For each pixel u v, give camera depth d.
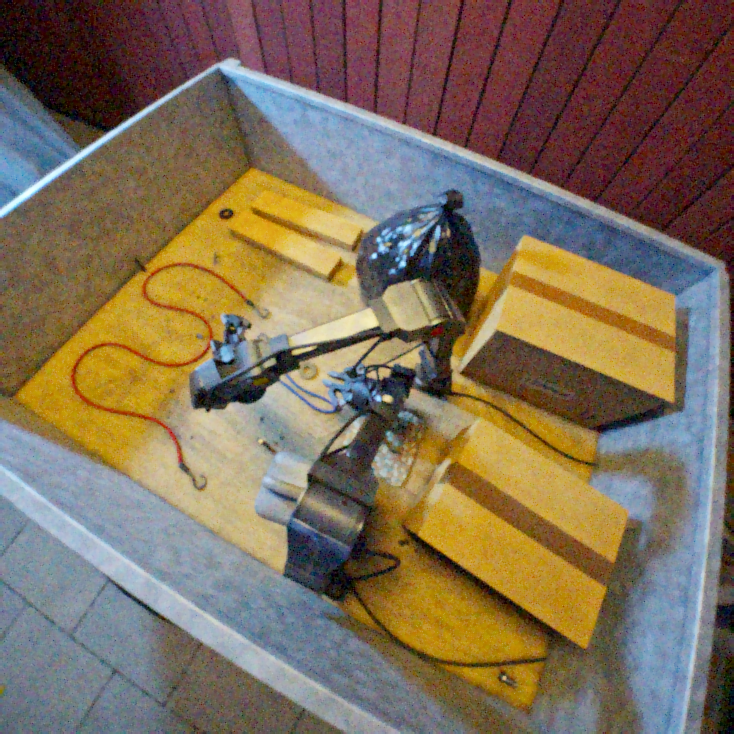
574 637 0.494
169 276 0.942
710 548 0.449
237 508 0.712
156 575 0.396
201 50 1.171
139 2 1.106
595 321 0.674
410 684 0.490
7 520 1.071
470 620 0.659
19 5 1.347
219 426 0.781
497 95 0.879
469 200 0.868
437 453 0.795
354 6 0.851
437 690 0.515
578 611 0.510
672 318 0.696
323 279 0.971
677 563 0.486
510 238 0.906
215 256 0.965
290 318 0.915
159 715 0.903
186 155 0.906
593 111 0.806
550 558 0.540
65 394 0.781
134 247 0.896
